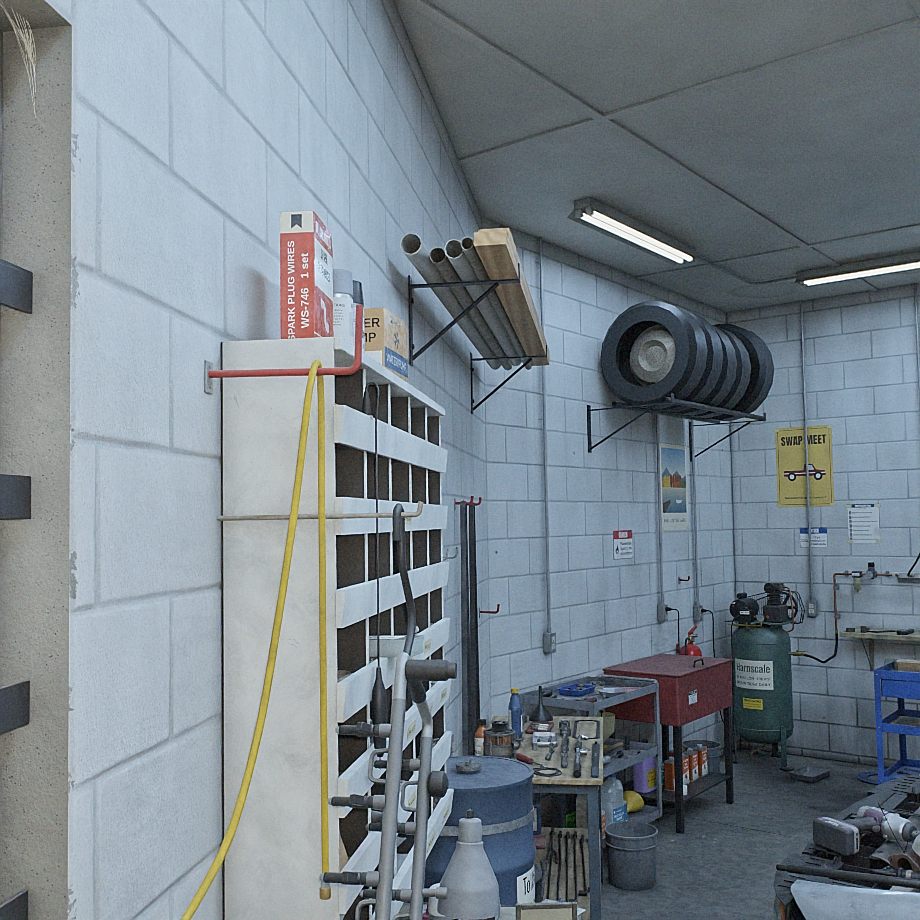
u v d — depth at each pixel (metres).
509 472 5.274
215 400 1.554
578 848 4.533
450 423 3.951
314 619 1.531
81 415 1.154
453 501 3.981
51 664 1.122
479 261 2.917
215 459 1.557
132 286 1.290
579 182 4.689
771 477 7.461
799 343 7.363
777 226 5.417
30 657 1.126
